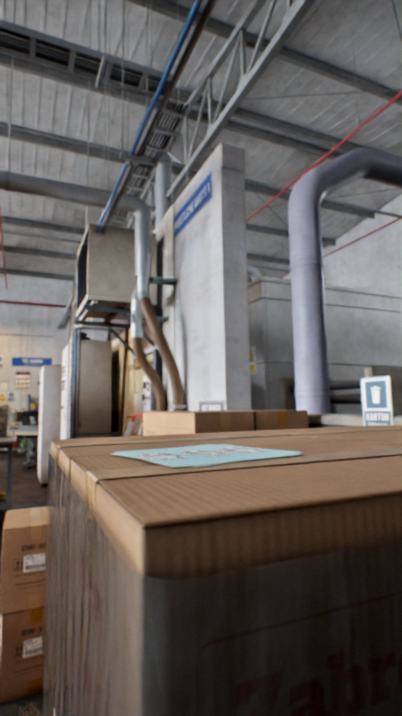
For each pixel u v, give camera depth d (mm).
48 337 13567
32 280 13571
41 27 5788
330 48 6017
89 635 310
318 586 230
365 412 1707
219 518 211
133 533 208
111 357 5896
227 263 3003
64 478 506
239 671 206
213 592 206
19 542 1877
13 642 1823
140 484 294
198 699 196
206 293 3232
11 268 13119
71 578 423
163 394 3945
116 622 234
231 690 203
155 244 4245
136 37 5915
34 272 13448
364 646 237
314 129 8098
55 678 522
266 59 4798
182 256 3749
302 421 1898
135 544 203
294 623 221
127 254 4112
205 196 3307
